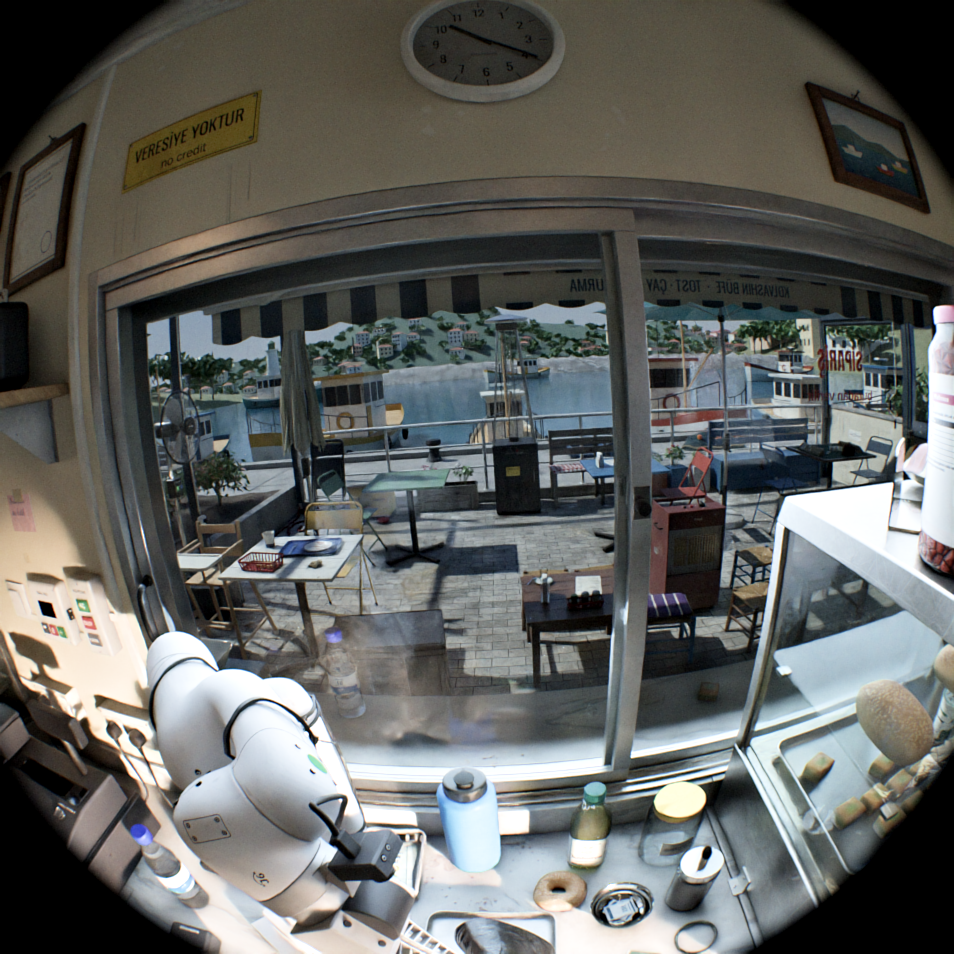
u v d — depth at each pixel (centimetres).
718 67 50.2
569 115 53.9
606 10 49.2
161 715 31.5
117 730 70.3
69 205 56.5
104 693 75.7
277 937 45.6
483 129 54.9
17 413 55.7
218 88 53.5
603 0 48.7
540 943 33.2
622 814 72.8
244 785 23.7
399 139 55.5
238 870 20.7
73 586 66.2
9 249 57.0
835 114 48.8
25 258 58.2
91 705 77.1
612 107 53.3
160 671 36.4
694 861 50.1
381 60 52.8
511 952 28.2
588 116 53.8
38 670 77.1
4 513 69.2
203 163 56.3
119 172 56.2
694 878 47.0
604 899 54.8
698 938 41.9
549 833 73.8
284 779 24.4
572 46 51.3
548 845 70.8
